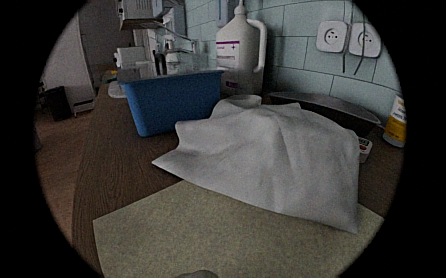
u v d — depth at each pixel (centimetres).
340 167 16.8
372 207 16.6
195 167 22.5
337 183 15.8
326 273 11.0
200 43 99.1
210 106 36.7
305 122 20.5
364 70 35.5
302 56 48.7
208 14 83.6
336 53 40.1
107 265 11.7
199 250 13.6
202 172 21.3
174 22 103.2
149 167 24.5
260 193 17.1
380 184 19.6
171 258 12.9
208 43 91.6
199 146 26.6
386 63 30.3
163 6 105.1
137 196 19.5
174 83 30.3
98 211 17.2
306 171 17.0
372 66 33.6
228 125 23.6
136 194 19.8
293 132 19.4
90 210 17.2
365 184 20.0
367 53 32.2
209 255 13.2
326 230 14.6
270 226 15.5
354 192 15.6
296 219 16.0
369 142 26.0
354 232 13.6
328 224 14.6
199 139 26.0
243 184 18.0
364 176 21.4
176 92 31.2
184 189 20.0
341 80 41.1
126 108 49.2
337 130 19.5
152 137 32.7
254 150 19.7
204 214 16.9
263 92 63.3
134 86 26.9
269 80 62.6
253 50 50.8
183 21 105.8
